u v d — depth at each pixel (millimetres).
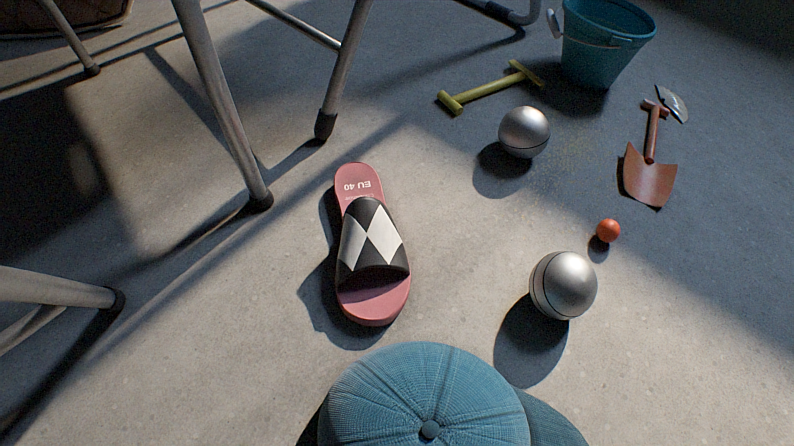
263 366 362
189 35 277
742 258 440
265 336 380
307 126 560
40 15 719
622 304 405
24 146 541
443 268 430
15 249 426
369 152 530
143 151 531
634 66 700
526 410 327
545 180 509
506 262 435
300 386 352
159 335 373
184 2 254
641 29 574
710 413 330
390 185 497
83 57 624
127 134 554
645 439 319
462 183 502
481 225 464
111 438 309
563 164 527
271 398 344
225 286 410
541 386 354
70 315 378
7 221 451
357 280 400
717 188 513
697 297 408
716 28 859
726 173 533
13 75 668
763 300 404
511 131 485
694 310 398
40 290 215
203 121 568
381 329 388
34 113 592
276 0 820
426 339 383
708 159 550
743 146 575
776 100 670
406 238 452
